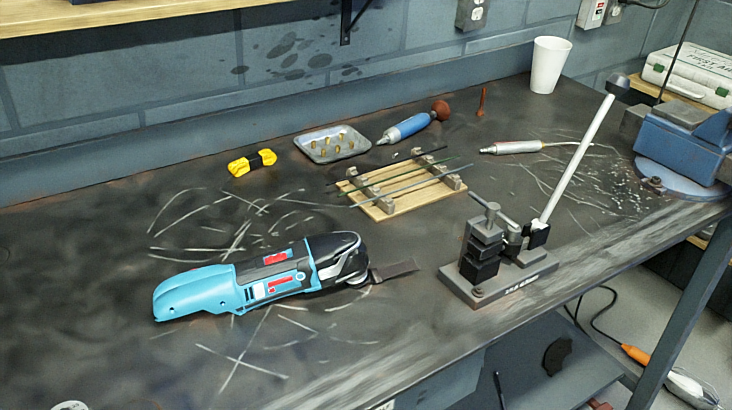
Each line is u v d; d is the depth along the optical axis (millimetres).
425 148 1324
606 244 1087
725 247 1392
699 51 1950
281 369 819
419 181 1201
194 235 1036
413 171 1185
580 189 1228
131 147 1137
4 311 875
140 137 1137
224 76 1200
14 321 861
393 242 1054
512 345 1785
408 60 1457
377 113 1444
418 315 916
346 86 1356
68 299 900
